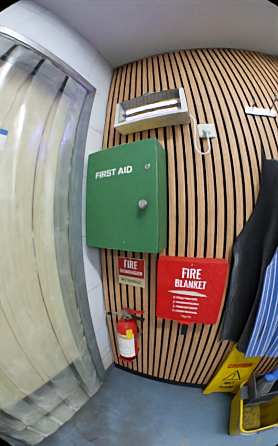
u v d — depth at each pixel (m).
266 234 0.437
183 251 0.607
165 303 0.574
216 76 0.463
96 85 0.609
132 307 0.719
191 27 0.266
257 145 0.449
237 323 0.499
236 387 0.404
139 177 0.518
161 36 0.389
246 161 0.480
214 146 0.529
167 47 0.493
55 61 0.273
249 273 0.489
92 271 0.725
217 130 0.524
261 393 0.207
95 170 0.597
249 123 0.450
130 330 0.598
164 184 0.586
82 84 0.476
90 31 0.292
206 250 0.580
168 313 0.570
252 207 0.496
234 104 0.468
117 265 0.739
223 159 0.521
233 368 0.447
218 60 0.426
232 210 0.521
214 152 0.532
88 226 0.622
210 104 0.517
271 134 0.410
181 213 0.604
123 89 0.686
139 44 0.473
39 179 0.529
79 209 0.626
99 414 0.335
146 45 0.484
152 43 0.462
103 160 0.579
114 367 0.817
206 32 0.280
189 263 0.531
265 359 0.405
